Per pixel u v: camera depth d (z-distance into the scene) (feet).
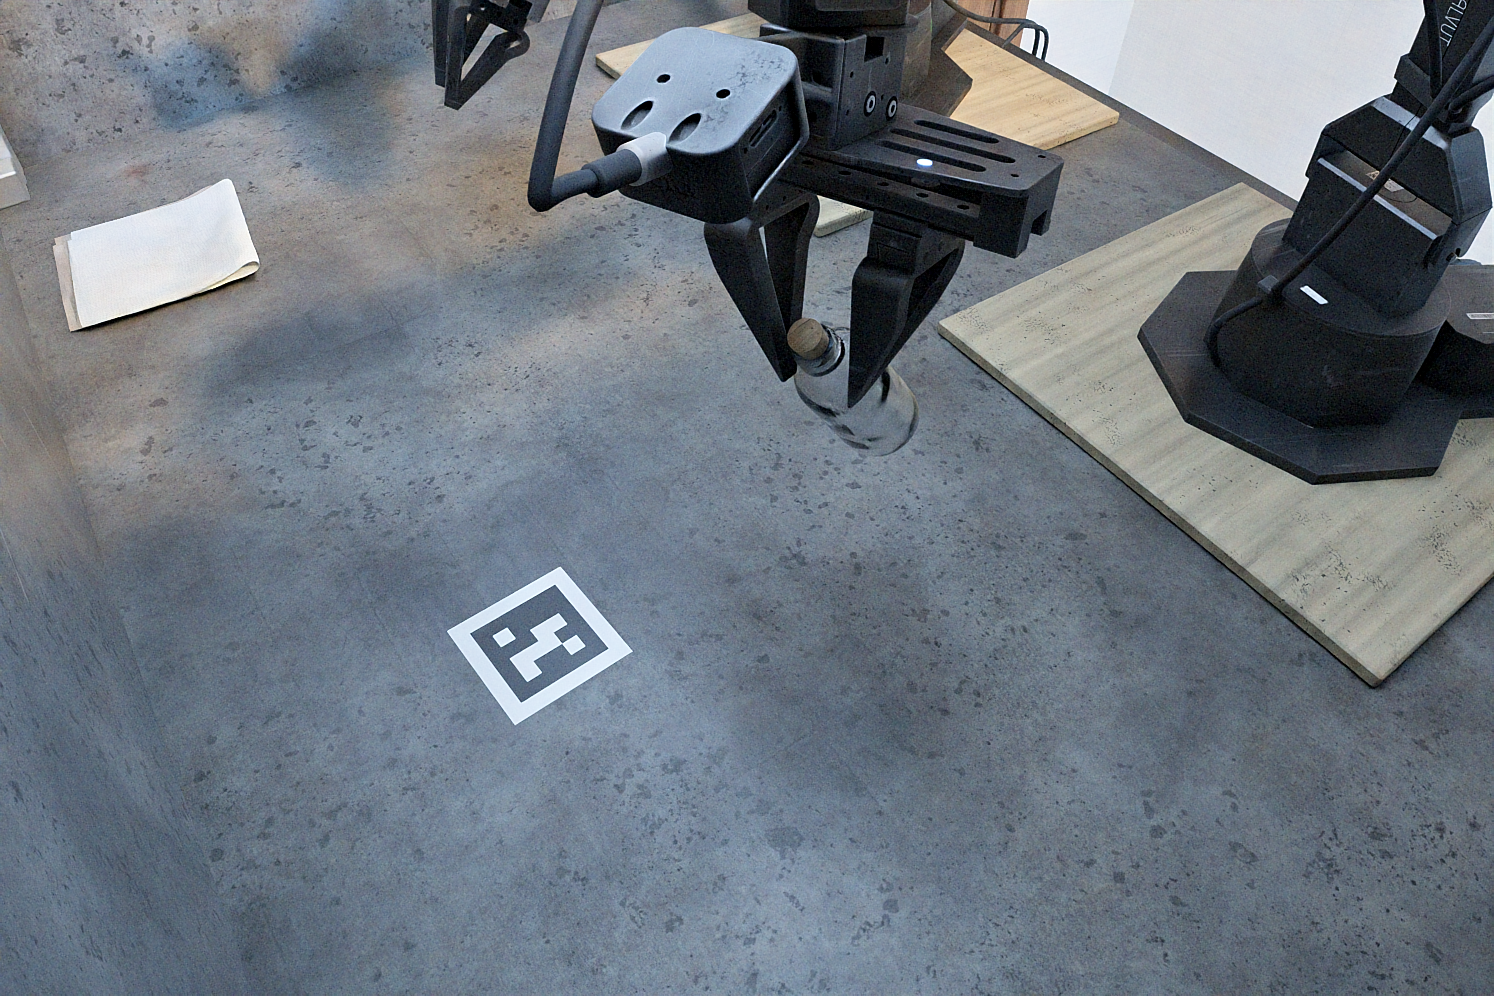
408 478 1.977
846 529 1.924
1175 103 6.200
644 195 0.931
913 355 2.267
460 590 1.803
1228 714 1.678
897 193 1.111
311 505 1.924
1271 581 1.823
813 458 2.045
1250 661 1.750
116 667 1.509
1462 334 2.049
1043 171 1.059
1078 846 1.520
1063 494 2.000
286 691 1.655
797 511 1.951
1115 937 1.429
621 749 1.608
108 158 2.747
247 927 1.399
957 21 3.312
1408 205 1.843
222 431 2.048
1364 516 1.936
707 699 1.673
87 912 0.892
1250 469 2.011
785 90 0.893
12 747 0.914
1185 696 1.700
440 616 1.765
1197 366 2.173
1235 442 2.047
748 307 1.313
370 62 3.112
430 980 1.364
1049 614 1.806
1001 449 2.078
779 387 2.183
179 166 2.722
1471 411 2.118
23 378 1.881
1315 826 1.547
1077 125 2.926
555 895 1.449
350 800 1.534
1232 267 2.476
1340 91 5.339
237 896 1.428
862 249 2.532
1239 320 2.087
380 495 1.946
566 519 1.920
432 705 1.648
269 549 1.850
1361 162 1.942
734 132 0.848
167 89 2.810
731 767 1.593
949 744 1.630
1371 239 1.895
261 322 2.282
